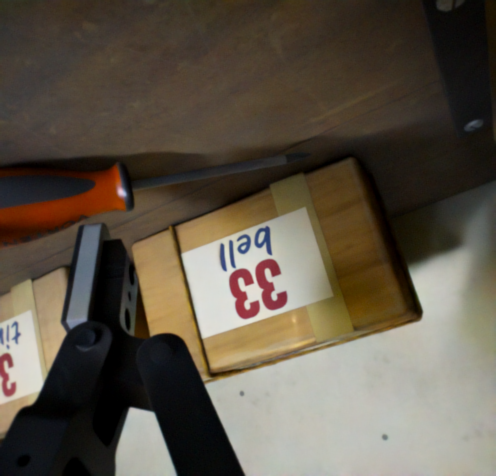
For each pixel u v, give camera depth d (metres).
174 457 0.106
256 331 0.255
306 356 0.430
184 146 0.201
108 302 0.140
